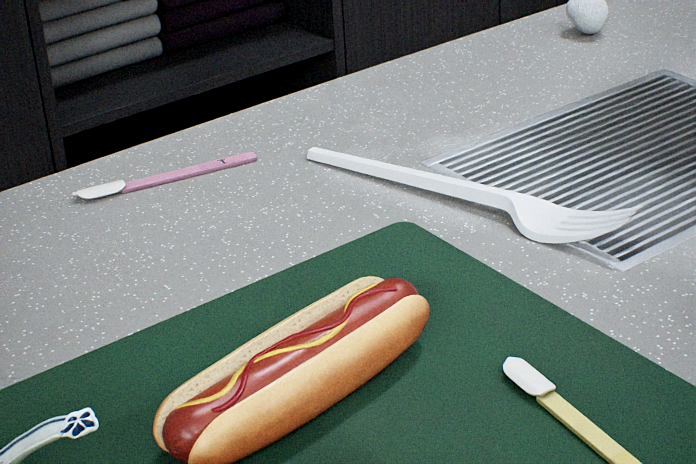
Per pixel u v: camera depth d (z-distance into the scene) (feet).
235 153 2.615
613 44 3.023
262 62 6.450
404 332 1.870
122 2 6.354
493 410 1.809
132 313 2.106
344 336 1.834
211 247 2.283
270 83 7.399
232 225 2.349
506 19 7.338
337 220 2.343
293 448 1.760
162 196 2.467
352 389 1.818
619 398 1.814
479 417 1.797
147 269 2.228
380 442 1.761
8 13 5.515
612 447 1.704
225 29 6.726
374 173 2.466
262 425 1.696
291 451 1.755
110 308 2.123
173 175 2.520
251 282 2.170
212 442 1.655
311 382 1.750
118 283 2.192
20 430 1.828
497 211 2.338
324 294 2.105
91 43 6.293
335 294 1.917
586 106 2.732
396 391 1.862
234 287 2.159
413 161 2.536
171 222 2.373
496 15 7.278
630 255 2.196
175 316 2.072
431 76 2.910
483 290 2.087
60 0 6.114
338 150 2.599
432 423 1.791
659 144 2.544
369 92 2.850
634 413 1.782
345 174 2.503
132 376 1.931
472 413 1.805
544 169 2.476
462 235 2.268
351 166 2.498
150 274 2.212
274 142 2.650
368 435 1.776
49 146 5.891
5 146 5.754
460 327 1.997
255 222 2.354
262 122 2.742
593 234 2.159
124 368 1.951
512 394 1.838
